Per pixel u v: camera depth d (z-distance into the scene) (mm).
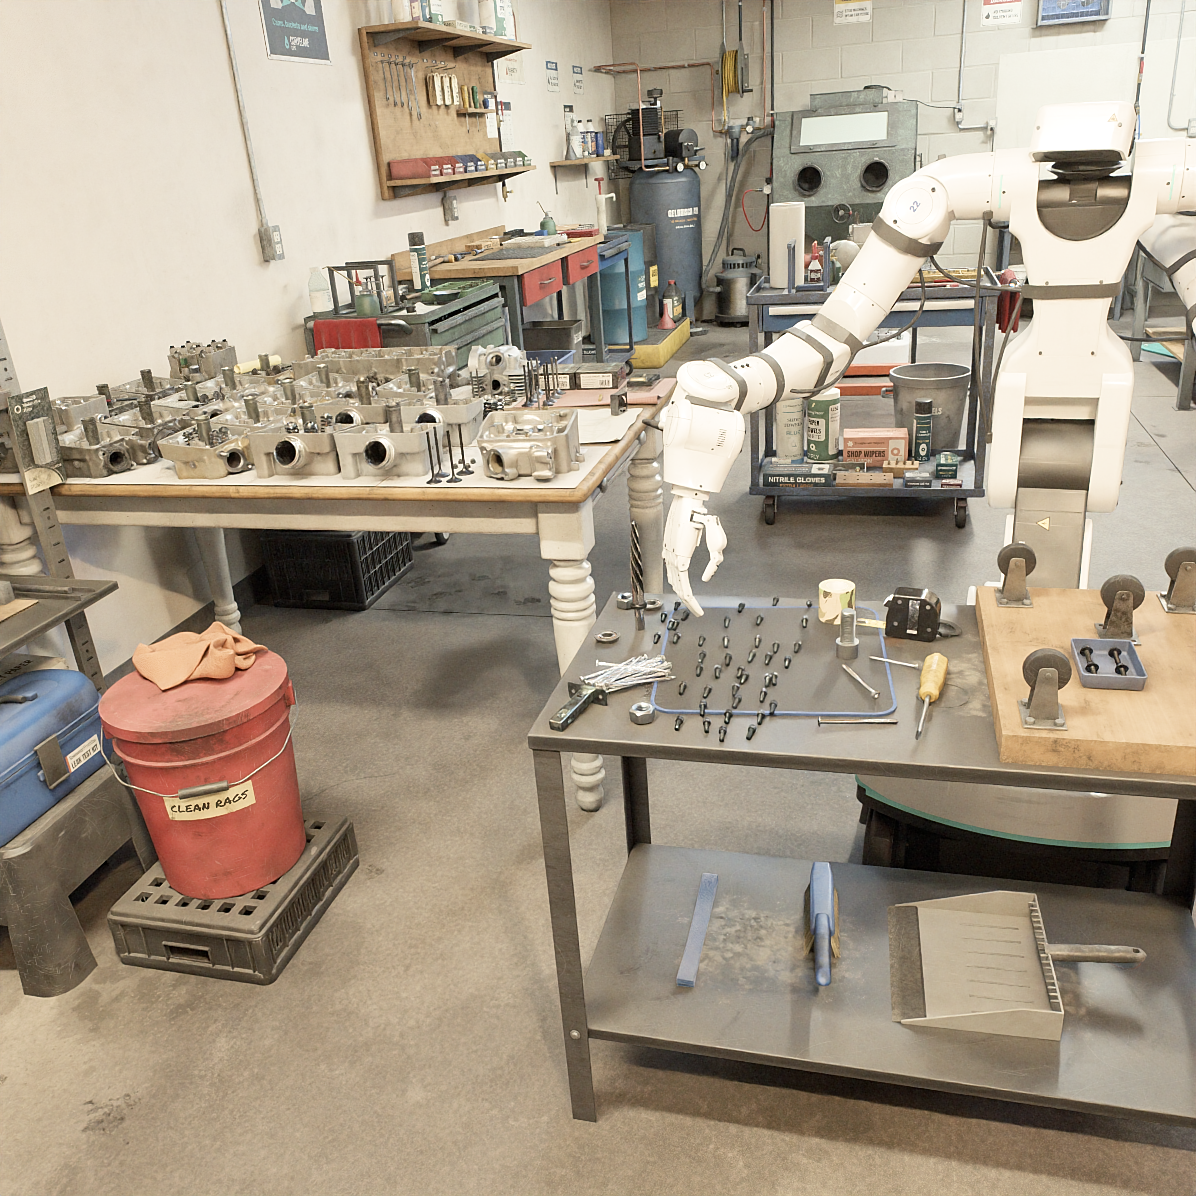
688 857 1825
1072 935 1586
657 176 7347
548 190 6380
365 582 3385
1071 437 1700
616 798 2321
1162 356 5951
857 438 3969
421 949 1923
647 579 2772
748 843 2140
